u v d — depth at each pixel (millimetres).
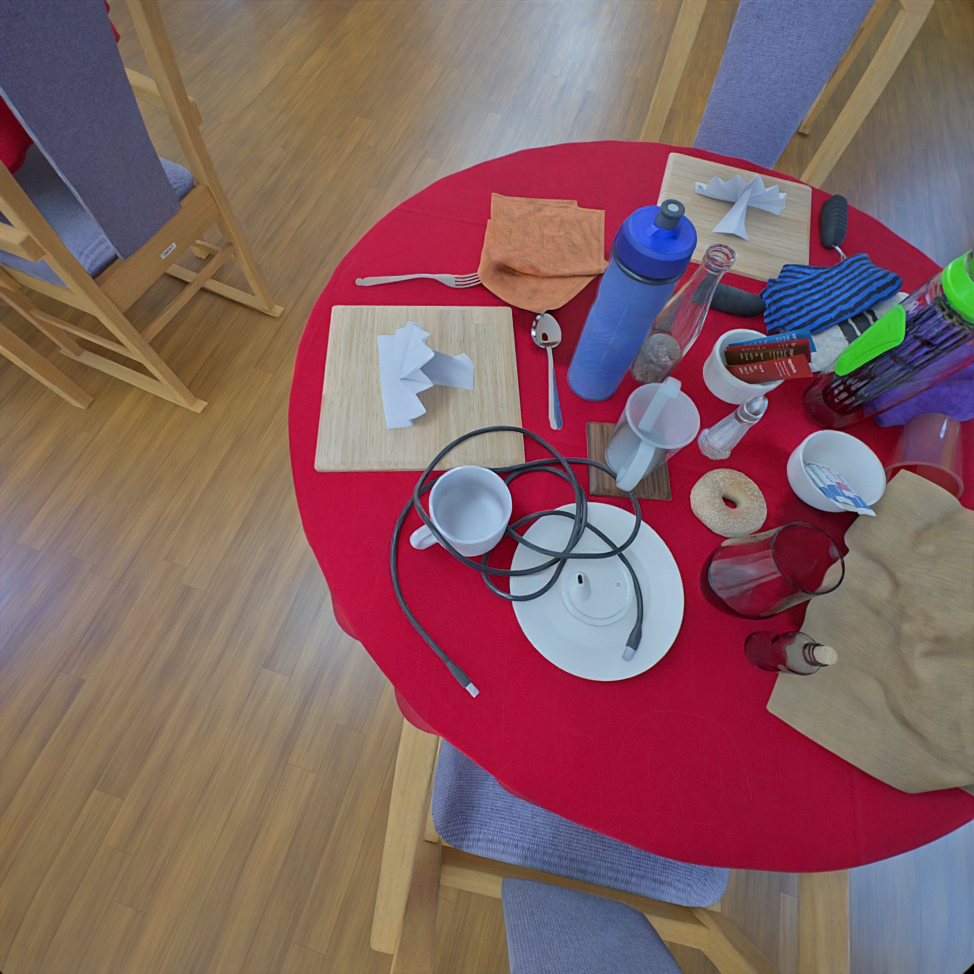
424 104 2134
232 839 1026
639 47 2436
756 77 1000
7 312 1541
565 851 662
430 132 2055
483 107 2152
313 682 1157
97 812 1032
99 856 1003
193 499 1325
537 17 2496
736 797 460
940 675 497
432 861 637
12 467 1332
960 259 455
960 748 455
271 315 1598
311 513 549
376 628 502
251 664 1165
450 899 1007
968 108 2386
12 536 1256
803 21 929
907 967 1007
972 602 514
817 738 481
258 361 1523
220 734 1102
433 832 700
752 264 744
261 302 1562
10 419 1390
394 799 555
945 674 495
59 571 1227
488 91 2204
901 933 1031
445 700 478
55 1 730
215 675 1151
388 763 1099
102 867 996
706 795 459
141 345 1186
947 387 625
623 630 512
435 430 589
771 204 773
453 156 1999
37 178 1108
